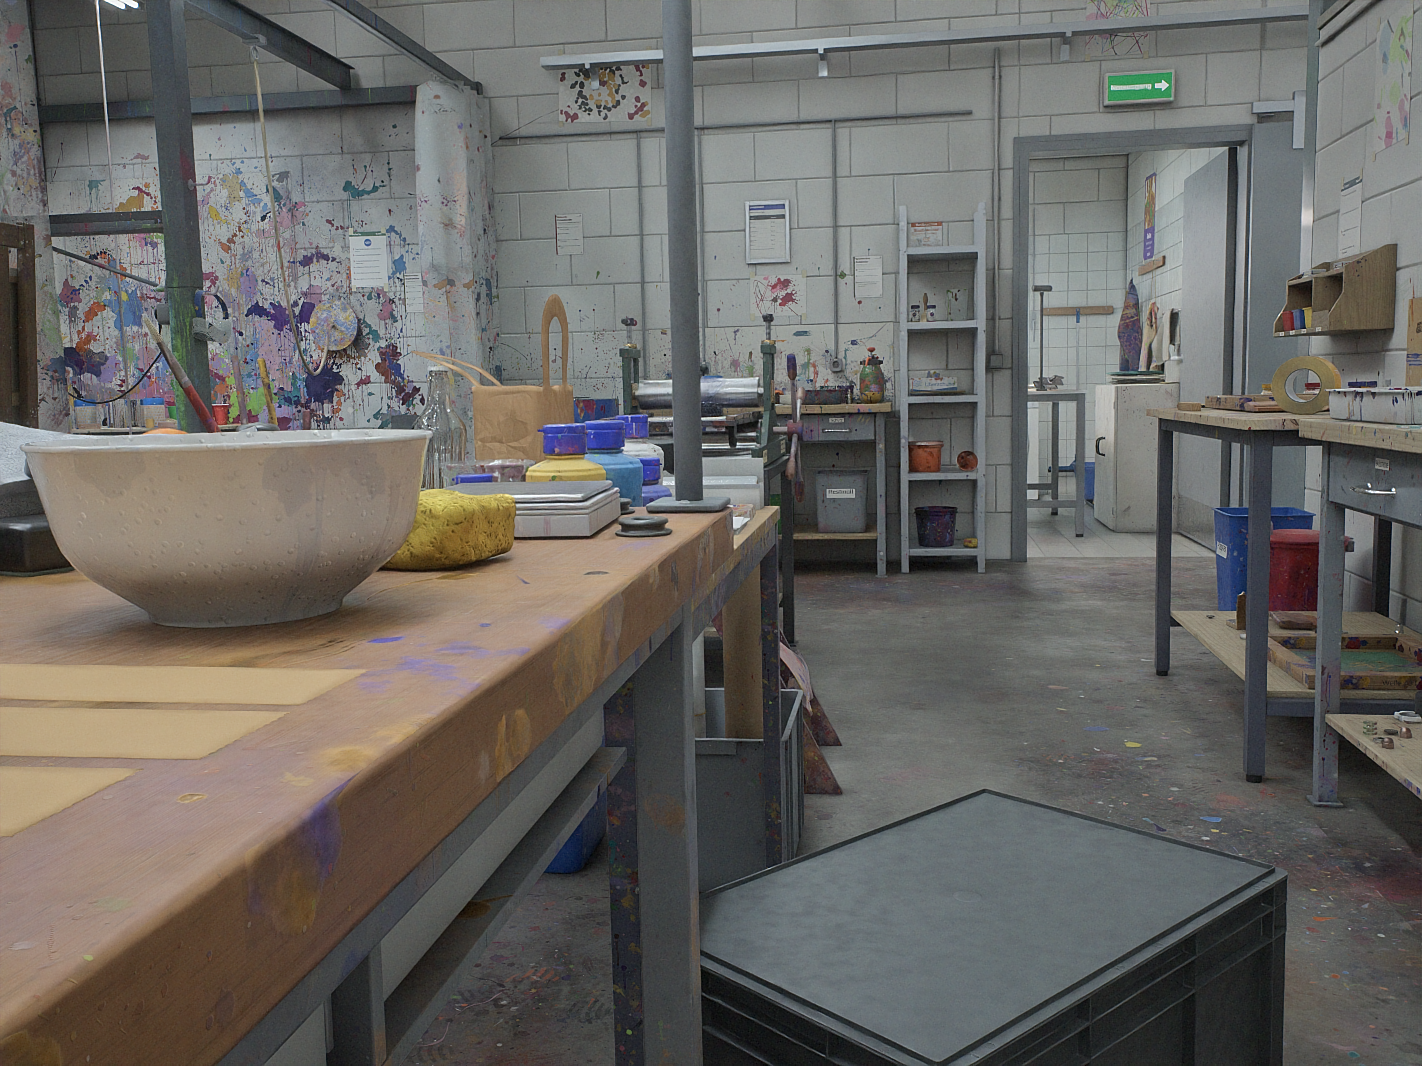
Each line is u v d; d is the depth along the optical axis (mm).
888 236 6596
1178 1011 1243
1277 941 1376
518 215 6880
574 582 618
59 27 7156
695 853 990
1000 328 6563
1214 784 2989
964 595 5680
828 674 4199
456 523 658
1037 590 5770
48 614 562
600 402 6379
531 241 6883
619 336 6868
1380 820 2730
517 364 6970
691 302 946
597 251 6834
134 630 518
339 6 5175
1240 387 6422
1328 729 2808
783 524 4636
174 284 4038
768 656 2250
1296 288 4597
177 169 3993
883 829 1513
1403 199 3930
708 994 1175
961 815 1561
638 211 6778
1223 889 1322
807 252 6668
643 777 960
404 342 7054
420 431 584
